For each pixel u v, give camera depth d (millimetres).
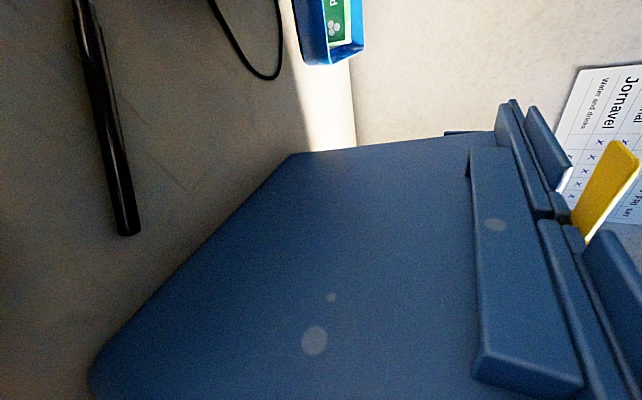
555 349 79
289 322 136
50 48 128
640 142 408
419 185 202
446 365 102
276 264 175
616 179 94
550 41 383
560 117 433
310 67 371
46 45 127
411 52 464
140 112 169
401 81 500
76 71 138
